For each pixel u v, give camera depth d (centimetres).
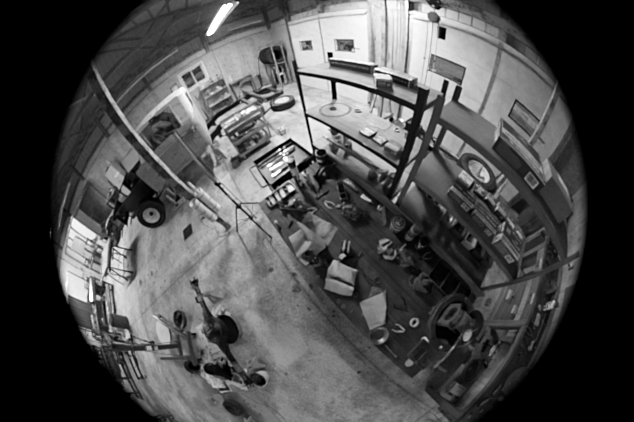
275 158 173.3
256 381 98.8
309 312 159.4
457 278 79.0
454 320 39.6
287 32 316.6
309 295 169.7
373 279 92.3
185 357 110.4
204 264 202.5
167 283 188.3
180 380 89.2
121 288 177.7
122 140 254.5
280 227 119.6
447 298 52.9
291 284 178.6
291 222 120.4
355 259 101.4
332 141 145.4
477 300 121.1
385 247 96.5
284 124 326.1
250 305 168.6
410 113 275.0
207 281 188.3
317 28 255.0
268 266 193.0
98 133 148.5
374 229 109.8
